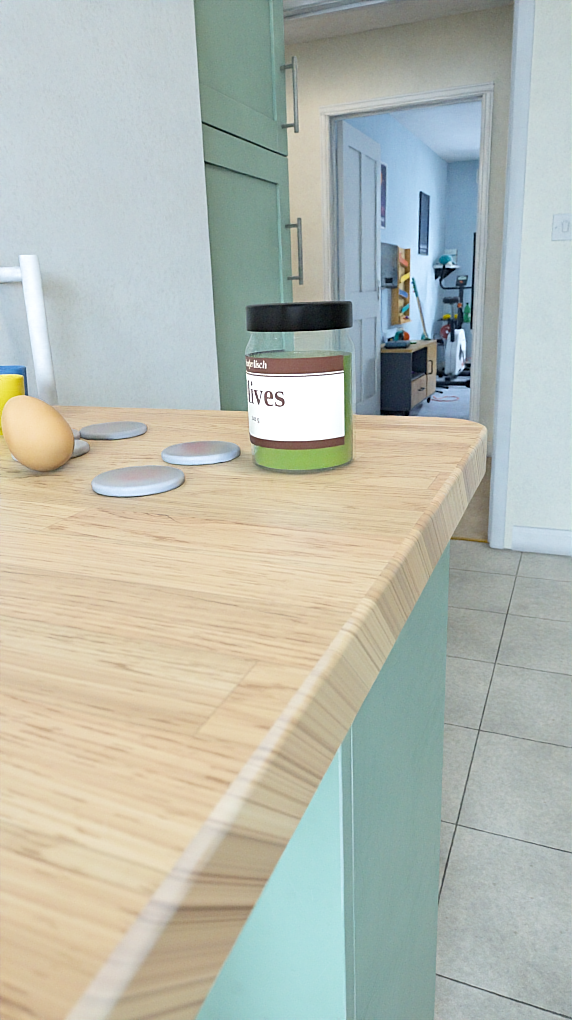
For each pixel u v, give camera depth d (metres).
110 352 1.048
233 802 0.163
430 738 0.610
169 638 0.240
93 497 0.414
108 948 0.126
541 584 2.464
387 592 0.284
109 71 0.995
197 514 0.374
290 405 0.431
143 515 0.376
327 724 0.222
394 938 0.526
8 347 0.860
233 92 1.512
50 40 0.885
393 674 0.448
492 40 3.685
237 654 0.227
